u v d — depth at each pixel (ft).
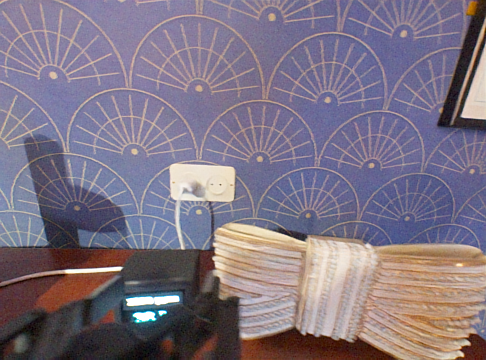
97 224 1.205
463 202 1.365
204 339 0.351
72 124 1.042
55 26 0.922
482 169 1.305
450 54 1.091
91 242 1.235
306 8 0.979
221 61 1.015
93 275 0.945
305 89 1.083
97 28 0.937
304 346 0.678
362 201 1.302
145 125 1.071
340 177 1.243
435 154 1.250
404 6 1.010
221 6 0.950
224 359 0.243
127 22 0.939
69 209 1.166
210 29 0.973
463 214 1.393
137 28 0.949
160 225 1.239
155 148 1.108
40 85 0.983
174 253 0.729
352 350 0.675
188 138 1.107
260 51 1.016
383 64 1.079
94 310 0.407
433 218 1.383
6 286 0.847
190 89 1.040
